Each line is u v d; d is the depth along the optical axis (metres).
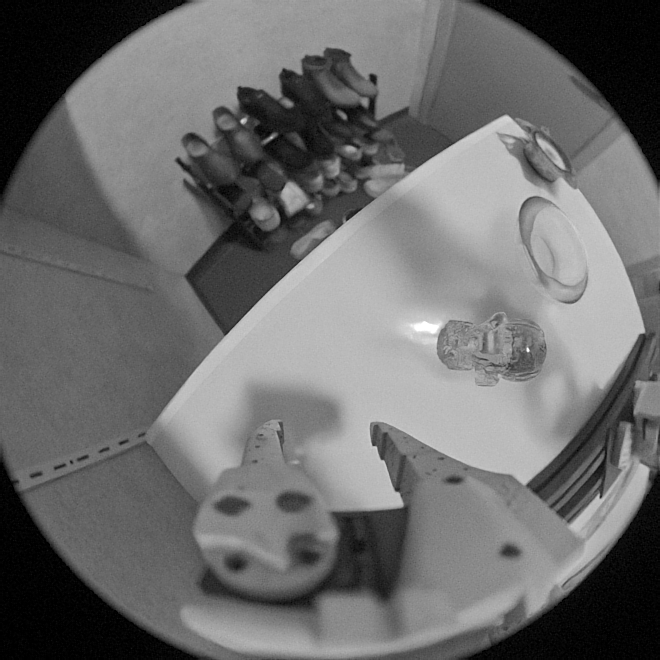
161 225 0.719
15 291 0.134
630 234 0.358
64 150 0.167
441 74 0.625
